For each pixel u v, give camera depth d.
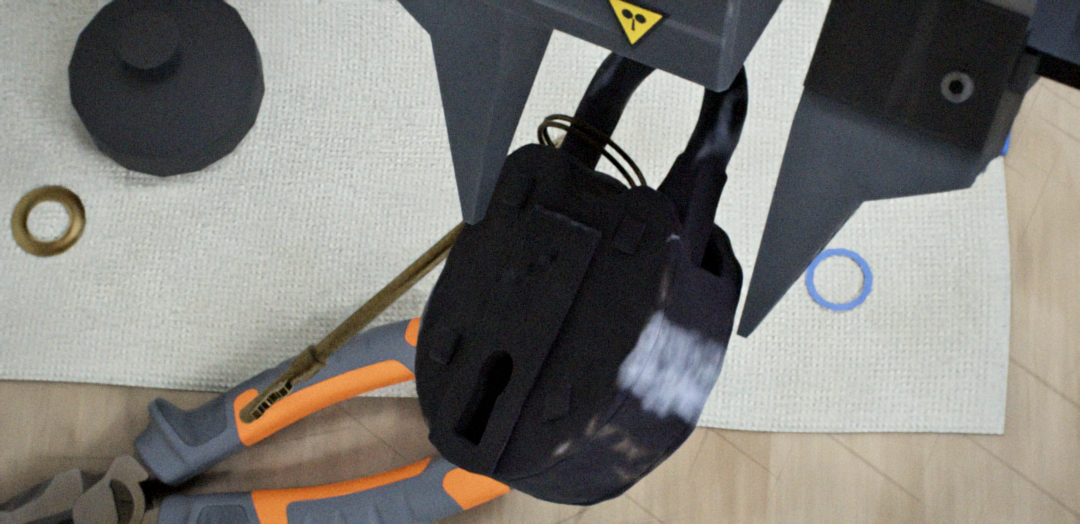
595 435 0.478
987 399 0.776
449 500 0.752
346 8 0.840
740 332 0.491
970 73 0.442
